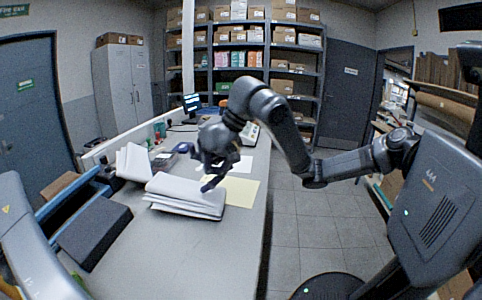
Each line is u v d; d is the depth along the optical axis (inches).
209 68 98.47
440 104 31.85
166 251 13.67
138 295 9.31
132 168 19.85
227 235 15.95
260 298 34.96
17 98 26.85
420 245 7.81
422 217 8.48
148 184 17.75
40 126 43.01
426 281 5.79
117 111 76.36
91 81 66.72
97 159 23.64
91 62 61.97
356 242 48.03
